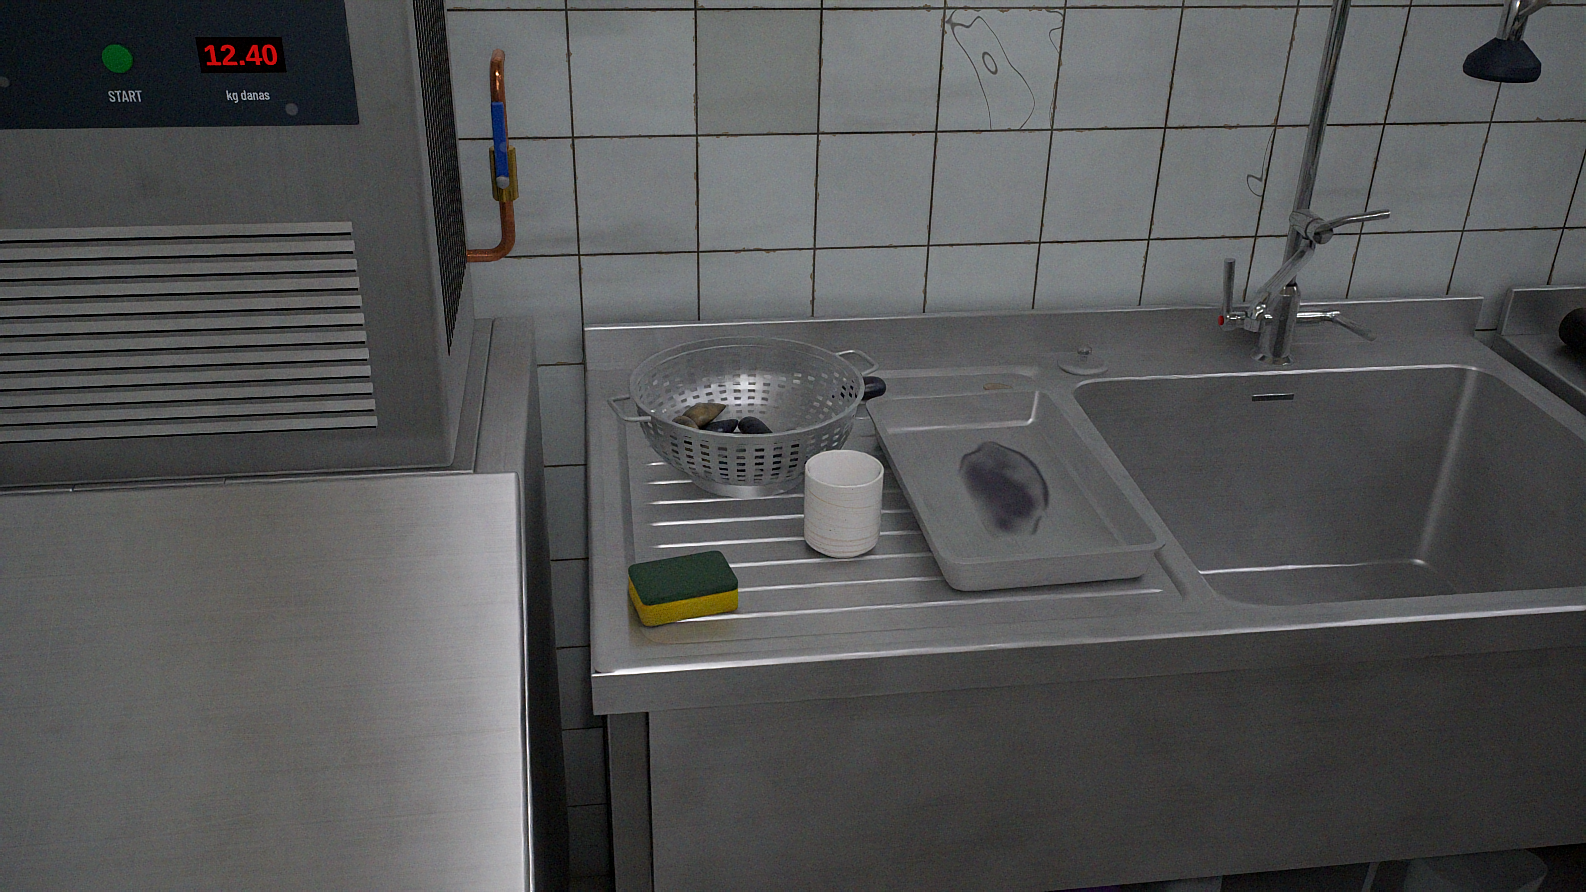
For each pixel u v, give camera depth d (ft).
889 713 4.370
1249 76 5.874
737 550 4.777
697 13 5.443
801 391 5.474
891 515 5.007
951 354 6.181
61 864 4.020
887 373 6.043
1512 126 6.148
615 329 5.906
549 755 5.463
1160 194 6.064
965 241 6.039
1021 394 5.589
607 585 4.533
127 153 4.041
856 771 4.460
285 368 4.406
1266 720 4.603
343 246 4.247
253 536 4.381
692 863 4.543
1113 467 5.318
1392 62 5.933
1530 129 6.167
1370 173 6.157
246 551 4.364
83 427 4.404
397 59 4.024
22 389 4.319
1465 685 4.655
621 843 4.531
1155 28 5.723
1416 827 4.936
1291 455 6.321
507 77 5.455
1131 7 5.669
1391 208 6.250
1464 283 6.481
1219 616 4.455
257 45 3.943
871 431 5.584
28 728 4.128
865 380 5.779
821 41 5.559
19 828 4.038
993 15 5.606
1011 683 4.357
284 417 4.482
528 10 5.351
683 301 5.985
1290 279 5.532
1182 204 6.100
